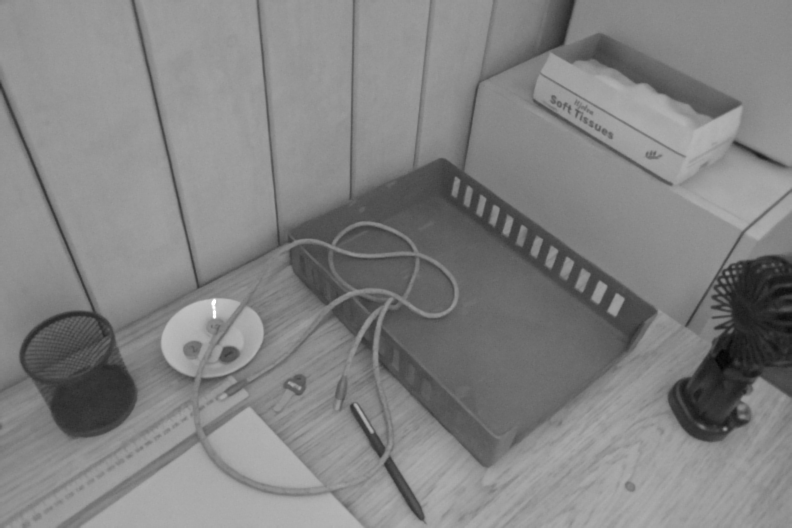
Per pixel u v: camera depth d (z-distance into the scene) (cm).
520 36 93.4
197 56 60.1
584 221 89.2
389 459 62.3
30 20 48.9
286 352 70.6
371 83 78.1
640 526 59.6
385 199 84.3
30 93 52.0
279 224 82.1
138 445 62.9
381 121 83.5
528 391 69.0
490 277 80.5
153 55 57.2
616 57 88.8
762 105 78.5
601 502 61.1
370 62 76.0
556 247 77.5
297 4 64.4
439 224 87.0
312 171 80.1
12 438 63.2
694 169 77.7
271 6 62.5
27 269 61.1
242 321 72.7
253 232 79.1
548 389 69.2
